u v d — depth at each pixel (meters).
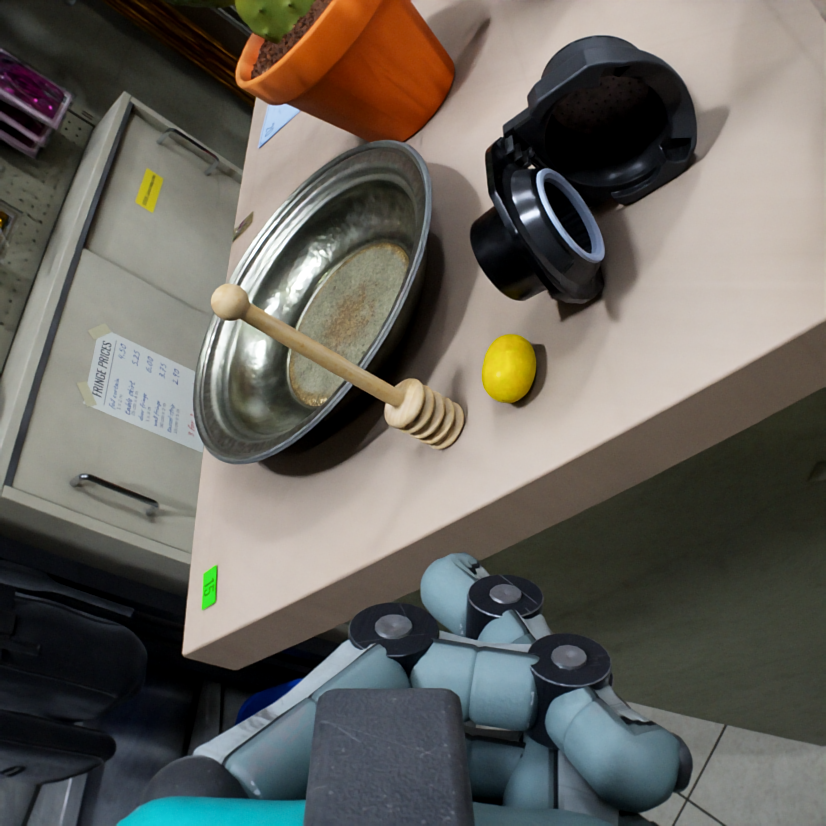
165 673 1.343
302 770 0.103
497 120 0.403
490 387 0.291
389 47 0.414
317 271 0.457
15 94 1.299
